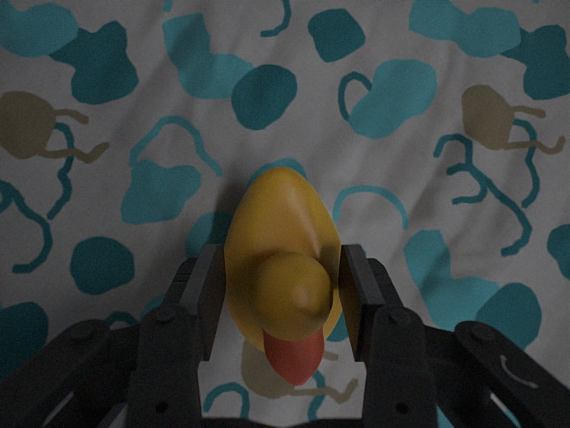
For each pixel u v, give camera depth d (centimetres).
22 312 15.8
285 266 11.0
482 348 8.1
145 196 16.8
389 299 10.5
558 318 17.1
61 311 15.9
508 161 17.9
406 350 8.0
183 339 8.3
